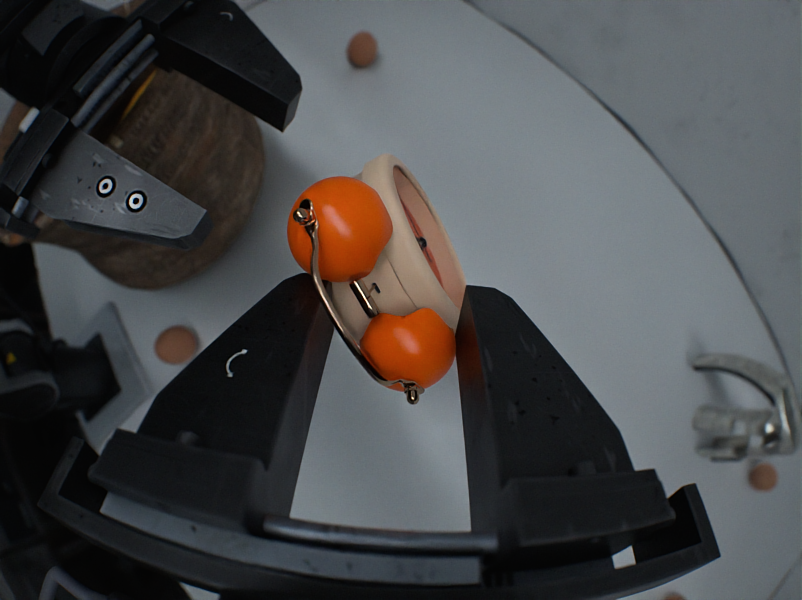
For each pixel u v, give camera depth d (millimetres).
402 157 405
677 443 332
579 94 419
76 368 294
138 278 274
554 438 72
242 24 113
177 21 101
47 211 86
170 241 125
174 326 346
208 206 266
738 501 307
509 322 104
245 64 115
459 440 347
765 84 183
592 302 367
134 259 252
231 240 317
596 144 403
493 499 65
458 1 463
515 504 53
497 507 62
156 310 383
